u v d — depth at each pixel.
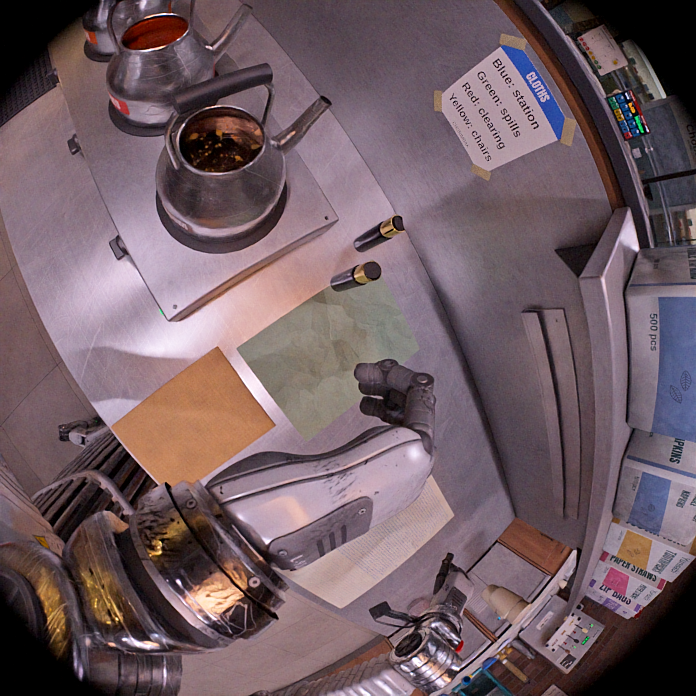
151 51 0.165
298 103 0.422
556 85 0.157
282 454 0.092
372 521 0.099
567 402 0.403
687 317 0.098
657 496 0.156
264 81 0.160
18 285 0.780
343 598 0.553
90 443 0.772
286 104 0.413
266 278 0.437
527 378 0.475
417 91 0.293
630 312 0.142
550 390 0.418
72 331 0.317
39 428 0.867
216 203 0.253
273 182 0.281
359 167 0.482
